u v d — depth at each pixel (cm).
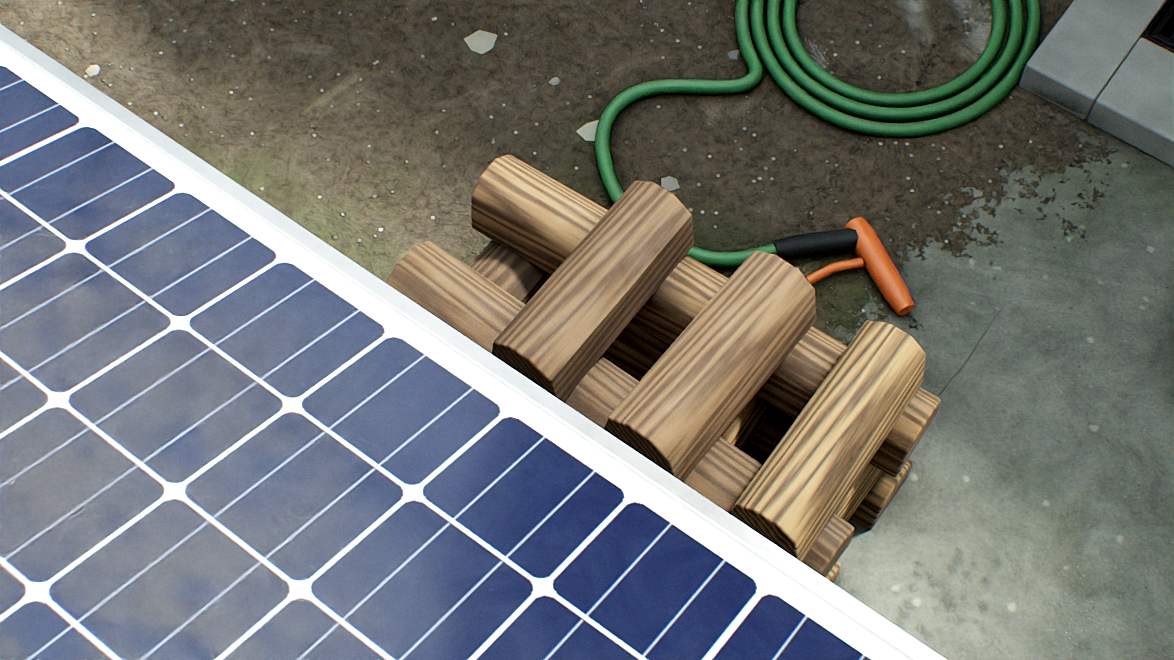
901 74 178.9
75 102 111.0
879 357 129.9
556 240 146.2
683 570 89.8
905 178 171.0
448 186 172.3
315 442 91.2
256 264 102.0
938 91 175.3
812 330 140.1
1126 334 160.1
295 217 170.7
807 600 90.0
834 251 164.4
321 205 171.4
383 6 186.5
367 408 94.2
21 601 78.8
